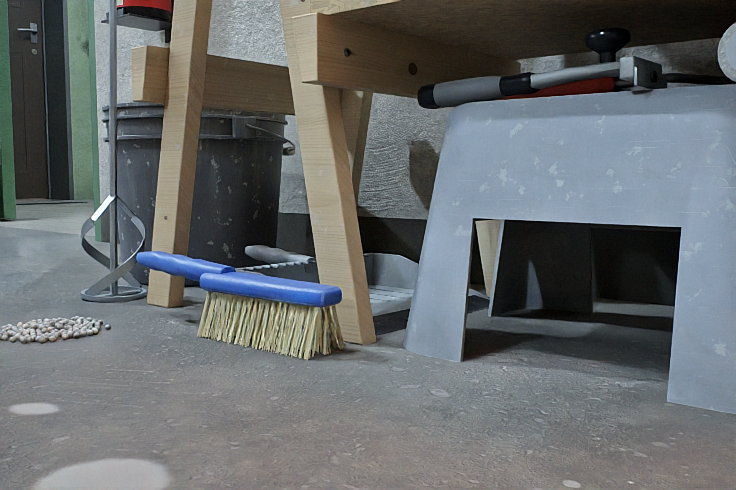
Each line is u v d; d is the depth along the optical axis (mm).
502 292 824
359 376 573
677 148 515
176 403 505
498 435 443
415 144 1102
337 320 649
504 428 455
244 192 1039
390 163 1136
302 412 486
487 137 614
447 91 643
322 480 378
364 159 1170
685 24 693
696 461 402
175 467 394
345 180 689
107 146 1666
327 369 594
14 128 4497
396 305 860
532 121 588
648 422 466
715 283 494
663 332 731
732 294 488
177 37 815
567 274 837
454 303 623
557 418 474
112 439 436
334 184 683
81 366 602
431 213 657
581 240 817
